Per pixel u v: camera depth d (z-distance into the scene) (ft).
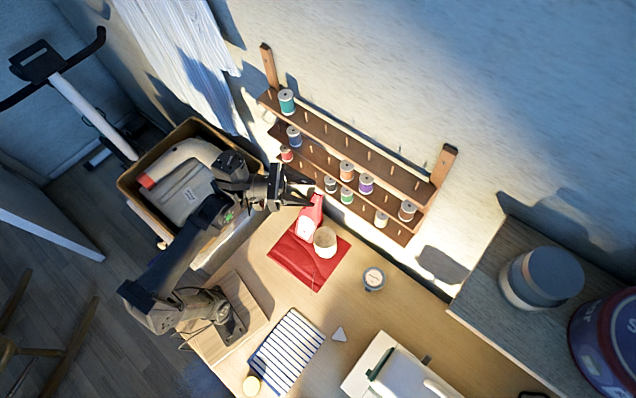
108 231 6.796
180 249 2.278
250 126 3.668
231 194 2.392
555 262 1.421
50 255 6.632
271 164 2.599
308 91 2.336
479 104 1.463
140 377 5.493
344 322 3.421
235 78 3.000
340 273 3.660
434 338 3.294
